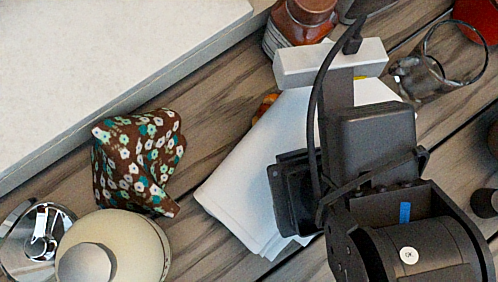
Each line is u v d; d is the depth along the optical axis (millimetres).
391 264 269
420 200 327
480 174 648
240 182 548
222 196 549
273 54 613
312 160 317
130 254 421
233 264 602
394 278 265
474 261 274
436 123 655
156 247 453
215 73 641
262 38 655
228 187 548
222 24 537
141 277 425
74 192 600
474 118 665
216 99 635
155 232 474
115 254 413
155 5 534
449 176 644
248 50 650
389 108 326
